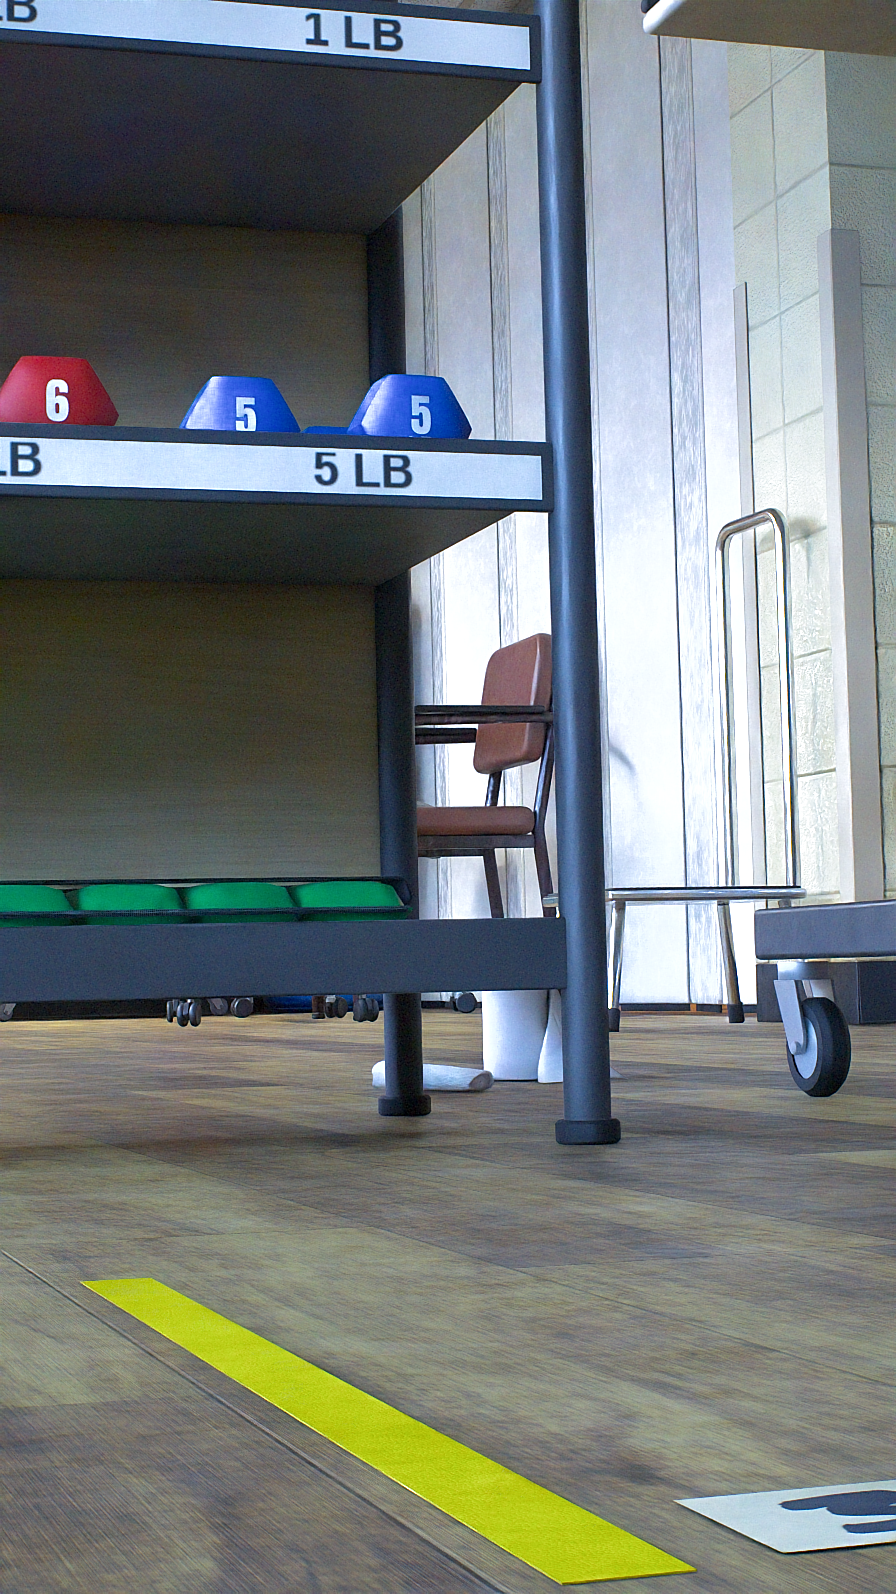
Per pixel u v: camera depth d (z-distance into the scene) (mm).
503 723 5918
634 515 5898
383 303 1942
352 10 1554
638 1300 812
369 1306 814
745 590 4764
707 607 5432
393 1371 679
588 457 1572
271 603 1913
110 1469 551
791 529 4585
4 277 1872
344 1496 517
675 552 5761
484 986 1535
